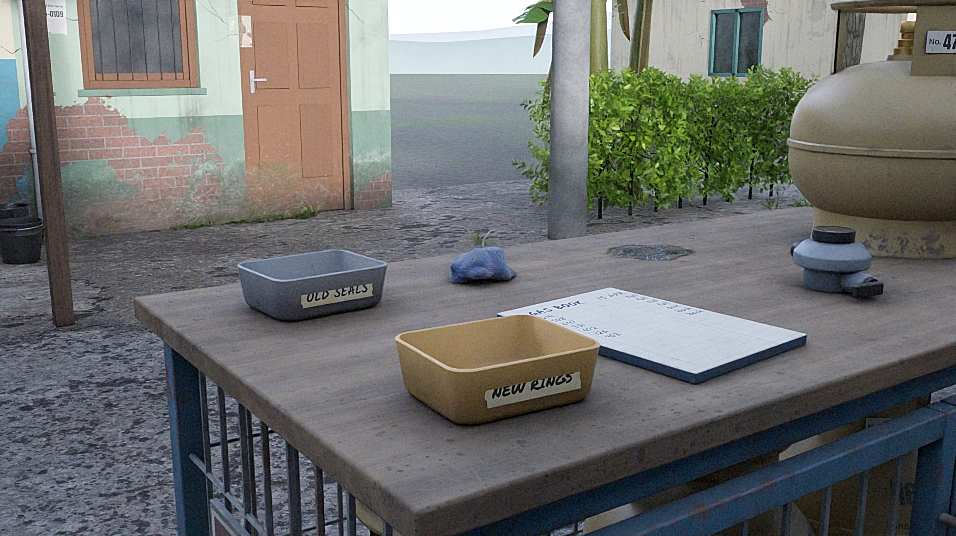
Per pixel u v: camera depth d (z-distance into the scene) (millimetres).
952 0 1015
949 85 1026
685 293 911
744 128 7362
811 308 855
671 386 648
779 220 1336
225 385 693
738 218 1352
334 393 634
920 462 774
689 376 653
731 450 632
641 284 947
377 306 860
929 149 1015
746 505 615
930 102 1016
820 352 725
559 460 527
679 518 578
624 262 1052
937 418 743
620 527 565
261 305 824
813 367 689
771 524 956
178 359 881
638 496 586
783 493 637
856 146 1049
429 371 586
